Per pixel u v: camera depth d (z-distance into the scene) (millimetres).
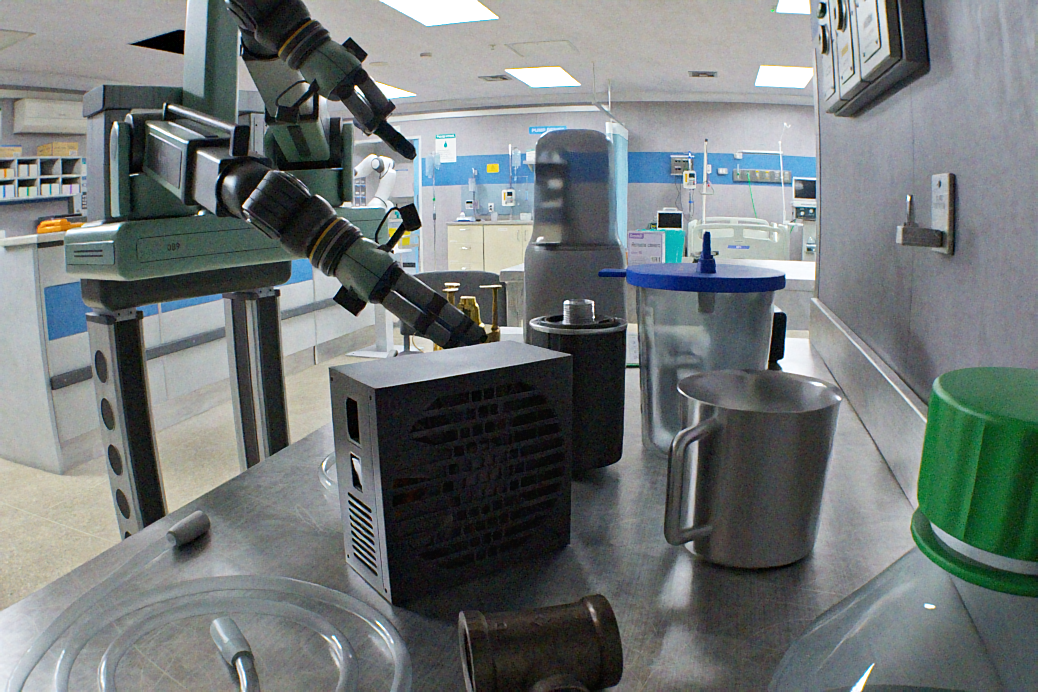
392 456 371
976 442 77
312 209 716
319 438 680
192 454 3183
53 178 5349
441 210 9973
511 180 9544
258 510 507
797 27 5008
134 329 1234
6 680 265
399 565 383
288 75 877
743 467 396
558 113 9271
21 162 5108
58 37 4172
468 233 9312
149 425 1277
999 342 357
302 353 4963
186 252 1038
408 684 311
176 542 434
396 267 709
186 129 927
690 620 361
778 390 476
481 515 412
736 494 402
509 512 424
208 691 291
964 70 390
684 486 437
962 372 96
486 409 447
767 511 397
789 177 8570
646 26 5402
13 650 291
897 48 477
